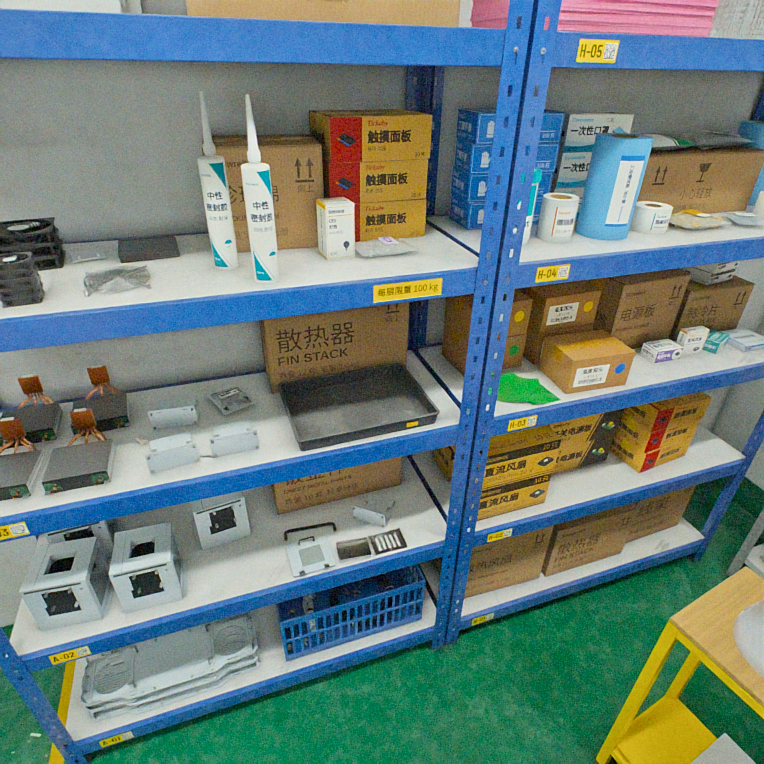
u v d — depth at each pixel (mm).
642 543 2117
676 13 1022
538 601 1919
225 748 1569
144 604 1337
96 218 1207
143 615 1332
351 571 1463
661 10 1005
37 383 1299
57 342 881
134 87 1105
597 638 1890
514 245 1081
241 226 1124
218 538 1515
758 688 1034
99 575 1423
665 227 1336
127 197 1206
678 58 988
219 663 1578
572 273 1173
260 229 939
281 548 1521
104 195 1189
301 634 1621
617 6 968
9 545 1581
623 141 1163
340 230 1096
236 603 1373
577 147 1331
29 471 1095
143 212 1233
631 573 2054
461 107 1352
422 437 1283
